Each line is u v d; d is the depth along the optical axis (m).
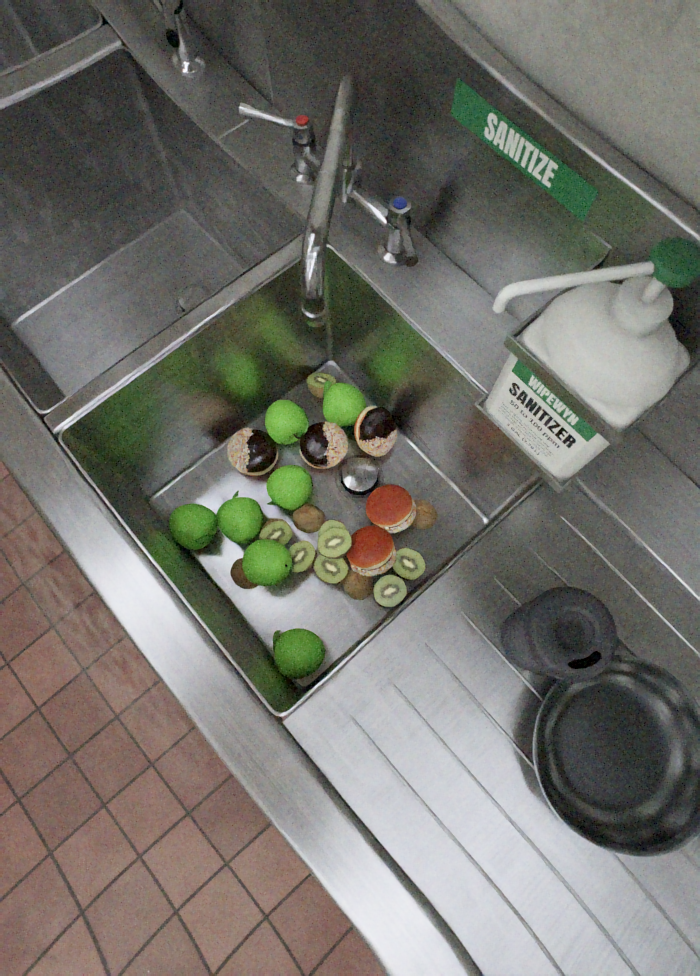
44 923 1.322
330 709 0.625
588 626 0.527
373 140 0.734
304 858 0.571
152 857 1.354
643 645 0.647
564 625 0.529
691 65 0.447
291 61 0.760
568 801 0.589
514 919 0.567
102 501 0.682
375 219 0.745
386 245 0.759
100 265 1.131
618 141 0.507
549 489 0.700
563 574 0.670
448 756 0.612
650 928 0.569
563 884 0.577
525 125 0.539
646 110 0.477
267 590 0.947
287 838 0.577
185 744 1.431
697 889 0.579
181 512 0.909
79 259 1.091
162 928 1.314
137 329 1.088
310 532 0.972
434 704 0.627
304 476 0.931
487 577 0.668
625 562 0.675
